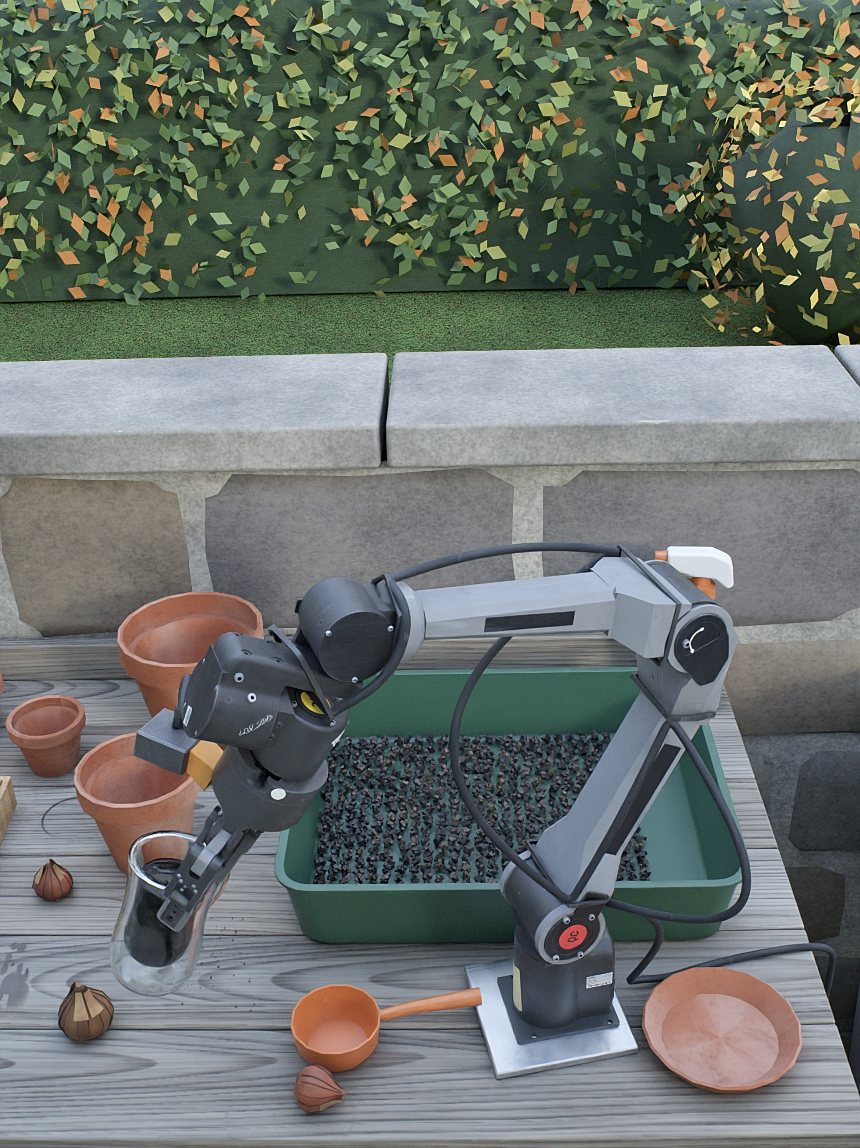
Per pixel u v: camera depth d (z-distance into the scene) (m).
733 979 1.160
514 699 1.501
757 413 1.483
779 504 1.547
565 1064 1.099
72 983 1.200
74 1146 1.053
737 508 1.551
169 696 1.443
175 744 0.931
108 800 1.347
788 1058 1.078
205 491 1.561
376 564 1.595
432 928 1.217
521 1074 1.093
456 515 1.563
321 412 1.520
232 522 1.569
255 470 1.516
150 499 1.558
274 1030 1.150
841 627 1.643
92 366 1.690
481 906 1.196
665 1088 1.078
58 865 1.303
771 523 1.558
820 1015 1.142
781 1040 1.108
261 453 1.504
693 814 1.379
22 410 1.555
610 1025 1.124
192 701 0.876
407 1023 1.149
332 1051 1.119
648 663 1.024
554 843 1.079
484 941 1.228
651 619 0.932
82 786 1.279
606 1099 1.070
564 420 1.482
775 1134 1.035
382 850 1.350
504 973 1.187
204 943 1.242
